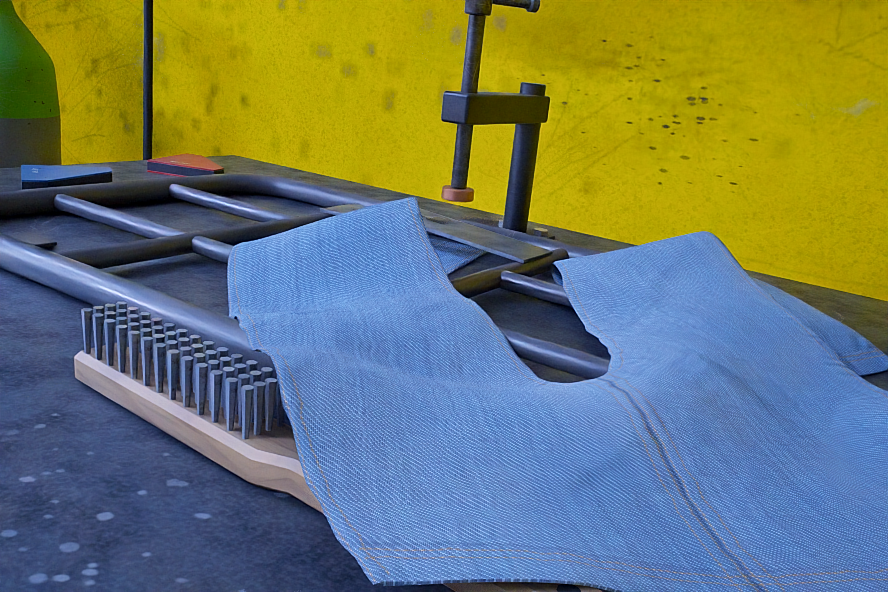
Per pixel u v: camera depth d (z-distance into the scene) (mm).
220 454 338
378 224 571
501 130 1062
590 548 289
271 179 895
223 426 343
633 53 951
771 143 886
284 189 889
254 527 304
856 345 563
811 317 577
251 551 290
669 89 935
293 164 1270
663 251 636
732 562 305
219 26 1304
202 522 304
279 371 343
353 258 563
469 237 691
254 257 580
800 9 848
